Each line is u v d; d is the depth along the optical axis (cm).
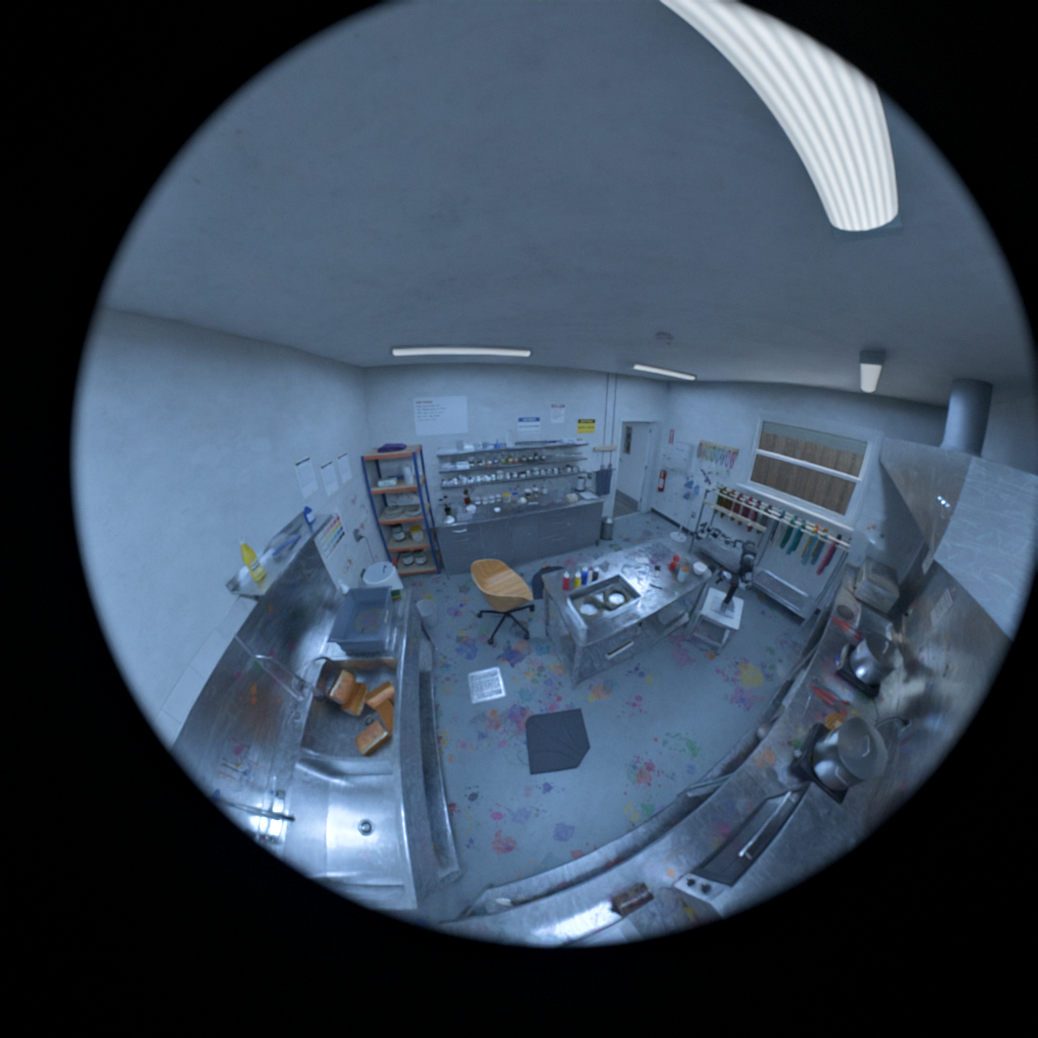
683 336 125.2
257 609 50.0
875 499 126.8
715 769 62.0
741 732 88.1
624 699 139.7
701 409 353.2
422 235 39.4
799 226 22.3
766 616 196.0
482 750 94.5
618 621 140.7
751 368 177.5
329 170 12.6
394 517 248.0
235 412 54.3
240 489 57.1
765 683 121.4
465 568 280.6
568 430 356.0
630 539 386.8
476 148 18.5
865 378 80.0
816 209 16.2
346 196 19.7
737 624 157.9
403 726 62.5
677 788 62.3
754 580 232.1
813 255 27.8
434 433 277.4
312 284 43.3
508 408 310.0
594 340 160.4
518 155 21.1
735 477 304.7
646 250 48.7
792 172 12.2
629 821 46.4
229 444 51.3
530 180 27.2
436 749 80.1
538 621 225.7
